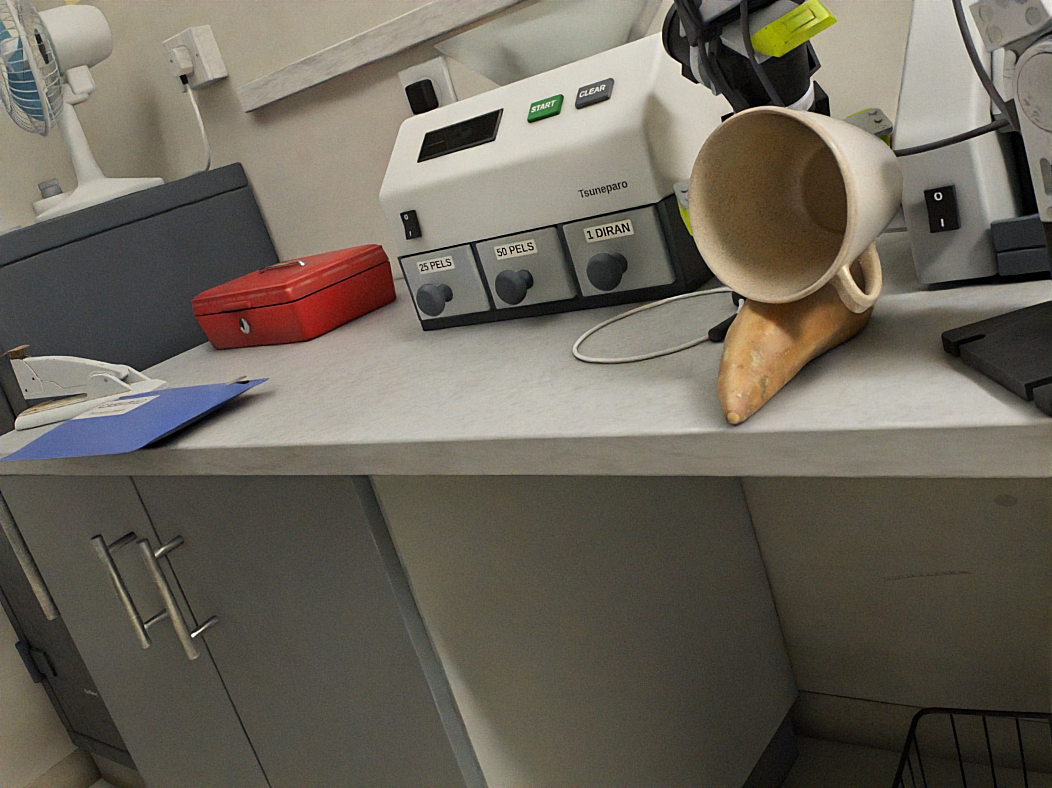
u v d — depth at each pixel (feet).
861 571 4.096
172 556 3.412
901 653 4.139
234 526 3.080
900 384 1.718
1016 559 3.672
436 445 2.256
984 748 4.061
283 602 3.088
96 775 6.169
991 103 2.083
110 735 5.509
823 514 4.094
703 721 3.874
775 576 4.368
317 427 2.670
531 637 3.126
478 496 2.980
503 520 3.060
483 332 3.164
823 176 1.957
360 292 4.189
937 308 2.034
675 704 3.730
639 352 2.397
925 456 1.564
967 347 1.690
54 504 3.836
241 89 5.048
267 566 3.058
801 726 4.610
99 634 4.099
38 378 4.062
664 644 3.700
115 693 4.265
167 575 3.494
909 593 4.003
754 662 4.215
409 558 2.752
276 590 3.084
